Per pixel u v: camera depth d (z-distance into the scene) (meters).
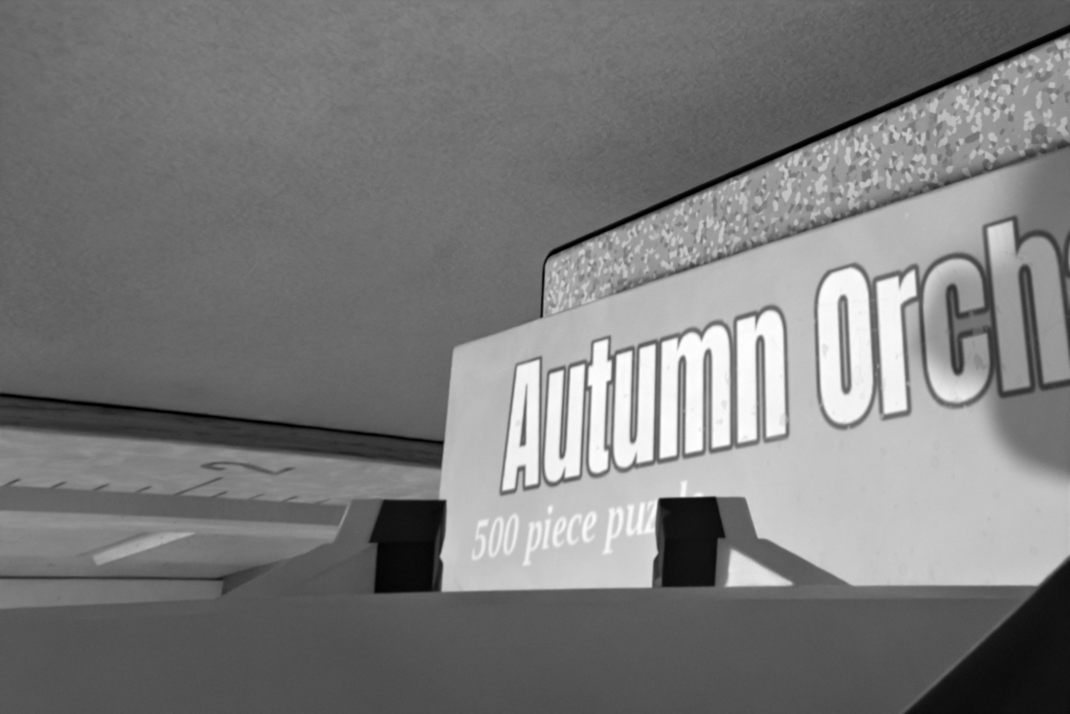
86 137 0.418
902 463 0.261
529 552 0.336
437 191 0.475
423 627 0.143
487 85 0.401
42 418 0.689
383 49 0.376
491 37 0.373
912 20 0.378
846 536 0.266
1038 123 0.328
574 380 0.344
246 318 0.597
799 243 0.300
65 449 0.724
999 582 0.239
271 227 0.497
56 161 0.433
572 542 0.325
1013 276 0.256
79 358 0.635
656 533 0.203
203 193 0.464
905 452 0.262
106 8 0.348
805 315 0.292
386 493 0.914
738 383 0.301
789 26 0.377
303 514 1.000
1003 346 0.253
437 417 0.797
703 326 0.315
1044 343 0.246
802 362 0.288
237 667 0.134
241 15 0.355
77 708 0.127
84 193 0.458
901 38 0.387
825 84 0.413
